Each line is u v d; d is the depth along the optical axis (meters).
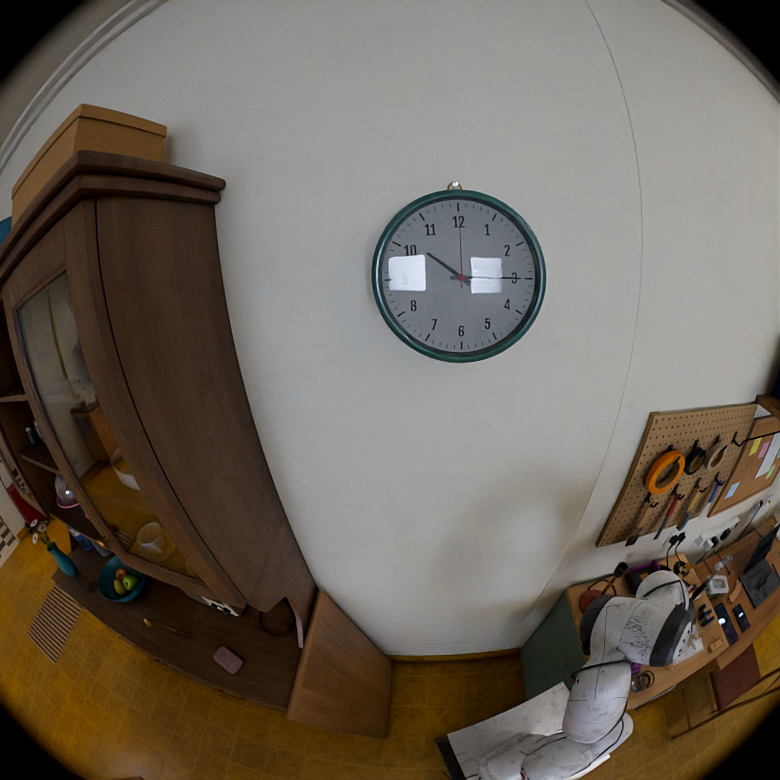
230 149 0.413
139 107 0.330
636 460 0.626
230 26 0.251
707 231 0.372
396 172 0.433
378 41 0.304
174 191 0.327
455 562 0.833
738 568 0.628
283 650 0.727
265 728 0.844
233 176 0.438
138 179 0.249
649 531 0.738
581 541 0.780
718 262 0.395
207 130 0.389
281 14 0.252
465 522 0.751
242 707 0.941
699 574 0.745
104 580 0.765
